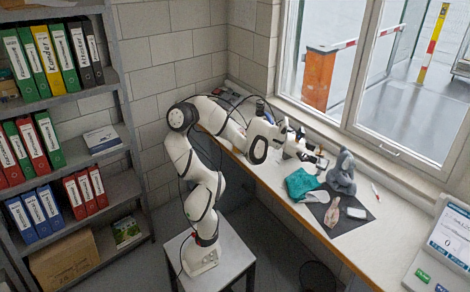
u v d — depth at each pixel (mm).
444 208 1072
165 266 2132
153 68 2086
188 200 1123
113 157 2130
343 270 2019
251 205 2675
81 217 1800
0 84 1361
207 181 1194
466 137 1265
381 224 1293
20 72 1311
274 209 2565
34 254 1752
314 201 1391
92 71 1527
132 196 1995
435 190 1382
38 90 1483
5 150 1385
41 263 1714
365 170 1586
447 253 1073
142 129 2212
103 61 1828
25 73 1326
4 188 1451
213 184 1198
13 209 1517
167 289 1986
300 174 1532
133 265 2132
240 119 2091
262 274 2097
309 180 1494
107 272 2081
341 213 1342
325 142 1778
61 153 1578
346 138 1762
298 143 1185
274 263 2175
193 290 1228
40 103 1396
